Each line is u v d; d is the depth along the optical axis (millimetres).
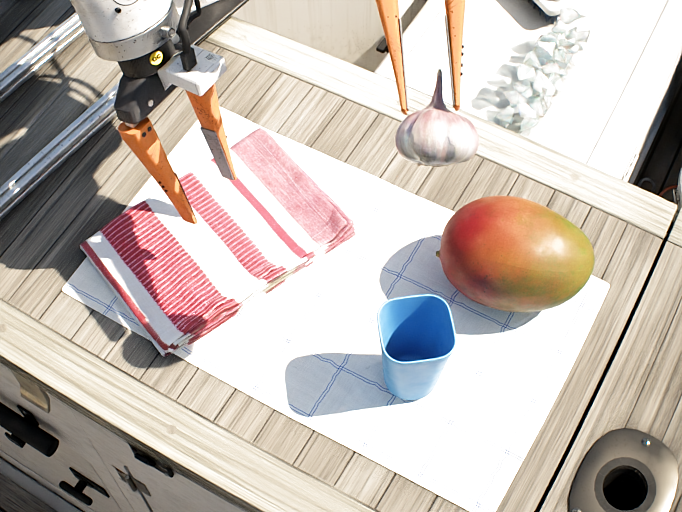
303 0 1670
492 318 968
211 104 909
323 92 1128
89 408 926
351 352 952
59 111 1124
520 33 1626
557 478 880
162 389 936
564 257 902
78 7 767
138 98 830
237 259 999
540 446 897
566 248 905
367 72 1143
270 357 951
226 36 1179
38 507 1708
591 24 1638
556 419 911
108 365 951
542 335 957
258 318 974
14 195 1040
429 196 1049
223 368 946
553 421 910
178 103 1124
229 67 1152
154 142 863
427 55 1601
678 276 990
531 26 1635
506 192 1049
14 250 1024
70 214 1046
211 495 1040
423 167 1069
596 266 998
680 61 1955
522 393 925
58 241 1028
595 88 1560
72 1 771
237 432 912
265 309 979
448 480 881
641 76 1574
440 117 694
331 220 1008
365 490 880
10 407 1294
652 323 962
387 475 887
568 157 1073
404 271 999
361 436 906
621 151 1497
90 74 1154
